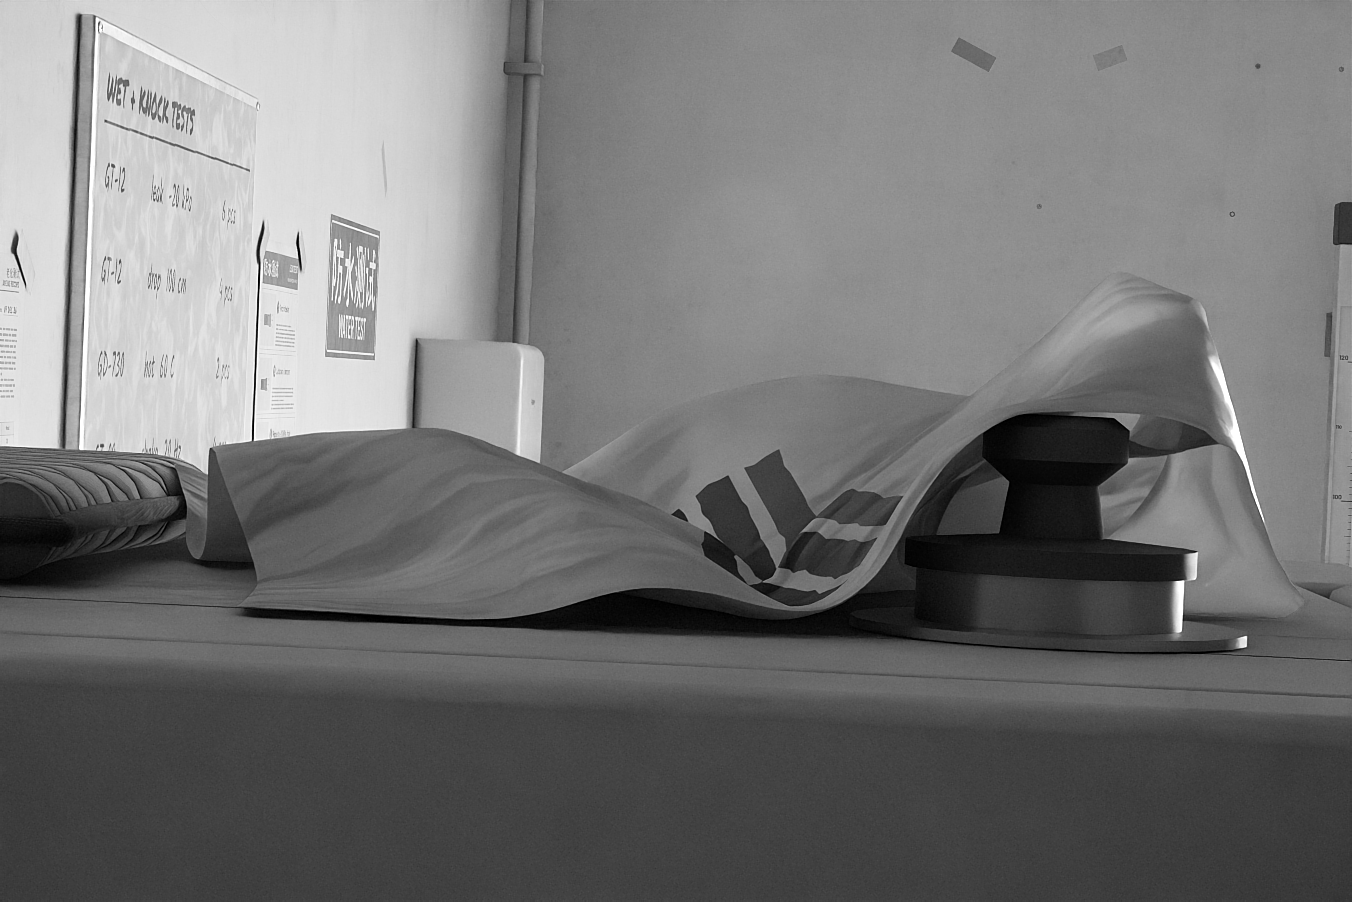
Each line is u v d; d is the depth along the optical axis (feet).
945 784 1.995
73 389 6.727
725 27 15.290
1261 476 15.201
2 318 6.191
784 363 15.305
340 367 10.502
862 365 15.286
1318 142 15.159
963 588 2.503
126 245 7.076
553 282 15.353
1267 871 1.986
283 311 9.327
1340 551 14.878
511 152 15.352
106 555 3.090
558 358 15.359
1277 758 1.985
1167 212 15.200
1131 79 15.198
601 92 15.325
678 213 15.317
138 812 2.021
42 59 6.426
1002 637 2.427
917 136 15.253
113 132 6.902
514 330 15.175
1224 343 15.198
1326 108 15.154
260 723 2.016
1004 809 1.994
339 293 10.405
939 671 2.193
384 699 2.013
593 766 2.006
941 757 1.995
